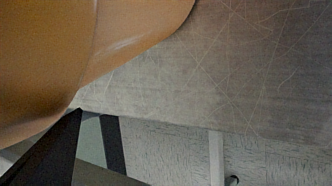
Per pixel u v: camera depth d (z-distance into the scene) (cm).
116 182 30.4
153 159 140.5
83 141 135.3
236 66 16.8
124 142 150.1
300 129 15.5
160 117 21.1
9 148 40.8
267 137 16.7
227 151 115.1
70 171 8.1
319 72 14.3
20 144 41.8
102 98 24.4
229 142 113.6
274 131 16.3
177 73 19.3
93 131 139.1
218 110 18.1
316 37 14.0
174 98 19.9
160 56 19.8
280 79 15.5
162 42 19.5
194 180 128.4
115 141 148.6
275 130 16.3
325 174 95.2
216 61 17.4
